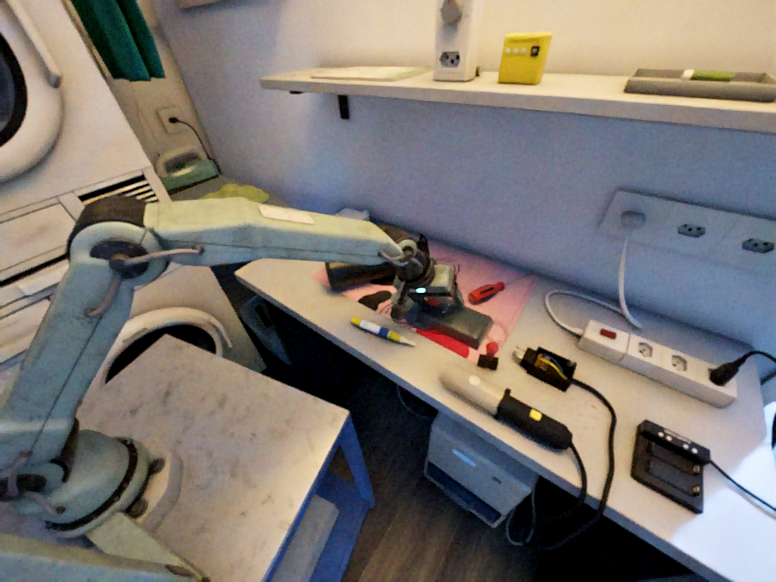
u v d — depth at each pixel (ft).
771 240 1.506
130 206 0.924
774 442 1.410
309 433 1.930
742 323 1.814
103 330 0.963
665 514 1.251
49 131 2.034
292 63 2.779
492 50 1.808
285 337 3.401
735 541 1.169
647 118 1.112
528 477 2.497
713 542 1.172
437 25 1.486
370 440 4.347
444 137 2.306
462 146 2.261
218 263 1.042
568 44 1.589
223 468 1.798
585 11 1.481
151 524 1.550
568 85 1.373
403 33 2.055
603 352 1.805
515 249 2.483
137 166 2.612
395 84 1.642
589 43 1.538
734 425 1.498
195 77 3.850
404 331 2.084
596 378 1.740
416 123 2.379
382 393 4.891
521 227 2.342
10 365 2.410
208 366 2.361
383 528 3.573
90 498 1.328
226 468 1.797
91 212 0.860
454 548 3.399
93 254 0.839
